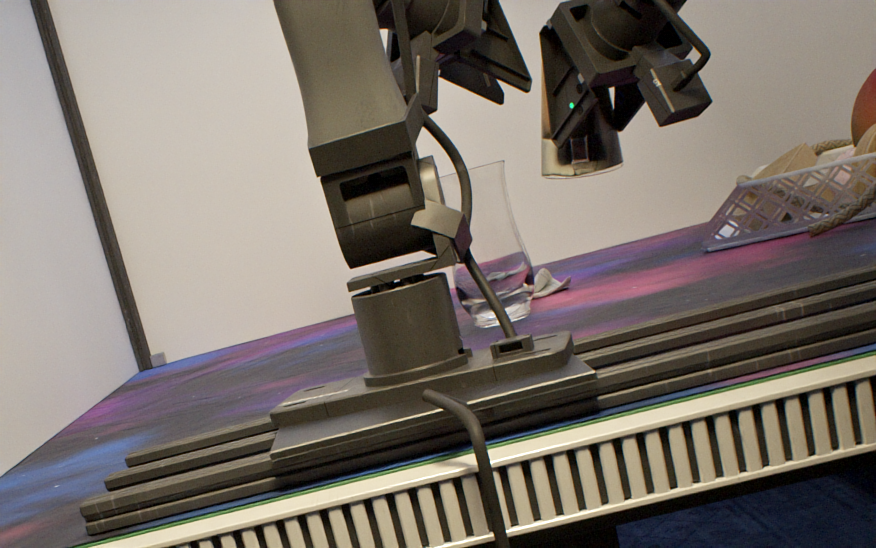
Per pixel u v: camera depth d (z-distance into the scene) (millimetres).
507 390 664
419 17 943
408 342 719
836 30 1529
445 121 1604
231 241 1671
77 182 1615
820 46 1536
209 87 1619
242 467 698
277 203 1652
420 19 944
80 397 1383
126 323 1694
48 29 1597
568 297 1213
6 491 979
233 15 1591
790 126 1565
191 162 1647
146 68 1619
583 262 1522
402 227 719
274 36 1594
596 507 644
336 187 712
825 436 623
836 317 647
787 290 776
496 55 987
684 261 1248
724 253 1223
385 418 682
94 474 940
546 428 668
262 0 1583
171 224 1672
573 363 690
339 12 663
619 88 1037
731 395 638
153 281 1695
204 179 1652
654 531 2924
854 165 1229
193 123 1633
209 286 1690
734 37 1543
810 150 1299
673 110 916
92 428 1228
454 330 730
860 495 2767
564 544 1902
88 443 1125
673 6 904
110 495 723
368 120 691
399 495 651
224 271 1683
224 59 1607
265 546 669
